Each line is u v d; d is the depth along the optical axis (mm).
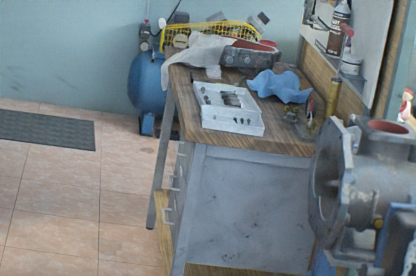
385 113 2899
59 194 4507
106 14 5791
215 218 3129
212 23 5565
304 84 3833
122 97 5937
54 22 5785
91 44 5835
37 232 4041
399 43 2853
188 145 3198
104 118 5822
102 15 5791
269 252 3176
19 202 4326
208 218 3128
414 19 2808
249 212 3131
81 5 5767
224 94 3451
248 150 3031
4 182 4531
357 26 3235
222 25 5575
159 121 5952
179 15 5549
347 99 3350
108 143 5371
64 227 4143
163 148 4171
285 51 5918
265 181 3104
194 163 3028
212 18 5582
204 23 5485
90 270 3773
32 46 5817
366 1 3164
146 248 4074
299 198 3128
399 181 2263
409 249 1994
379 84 3005
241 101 3395
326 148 2407
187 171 3128
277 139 3019
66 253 3889
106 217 4334
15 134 5233
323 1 3603
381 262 2079
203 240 3149
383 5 2968
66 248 3936
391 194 2249
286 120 3237
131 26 5820
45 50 5828
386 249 2061
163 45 5658
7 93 5887
